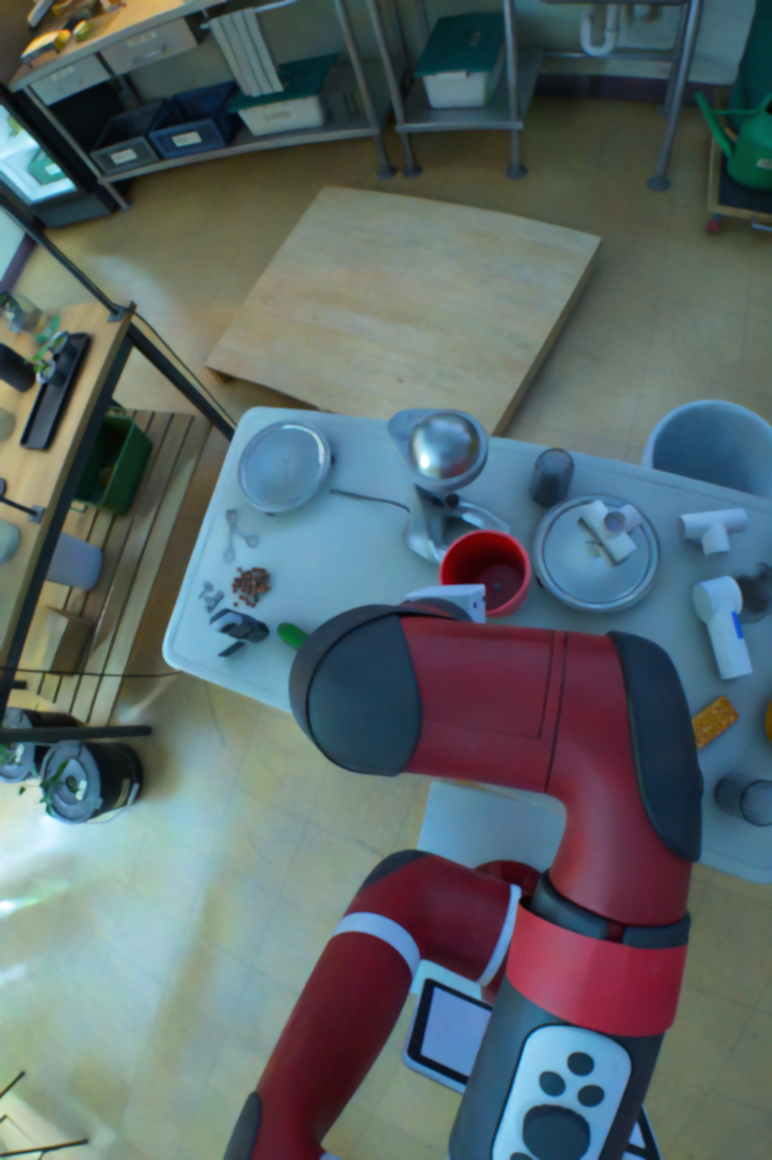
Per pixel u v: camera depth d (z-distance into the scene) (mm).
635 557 706
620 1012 172
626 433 1386
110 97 2068
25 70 1582
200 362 2052
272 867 1691
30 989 2083
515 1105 194
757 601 652
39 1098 2019
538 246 1419
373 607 280
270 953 1659
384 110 1574
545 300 1400
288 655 947
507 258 1458
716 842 644
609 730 192
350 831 1601
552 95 1538
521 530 807
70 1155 1922
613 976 178
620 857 187
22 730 1374
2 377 1192
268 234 2003
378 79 1605
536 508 800
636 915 181
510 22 1024
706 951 1158
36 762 1842
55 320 1139
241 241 2058
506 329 1443
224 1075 1673
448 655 232
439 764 239
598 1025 175
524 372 1411
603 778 193
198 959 1763
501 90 1390
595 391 1431
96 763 1690
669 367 1342
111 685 1737
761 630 647
